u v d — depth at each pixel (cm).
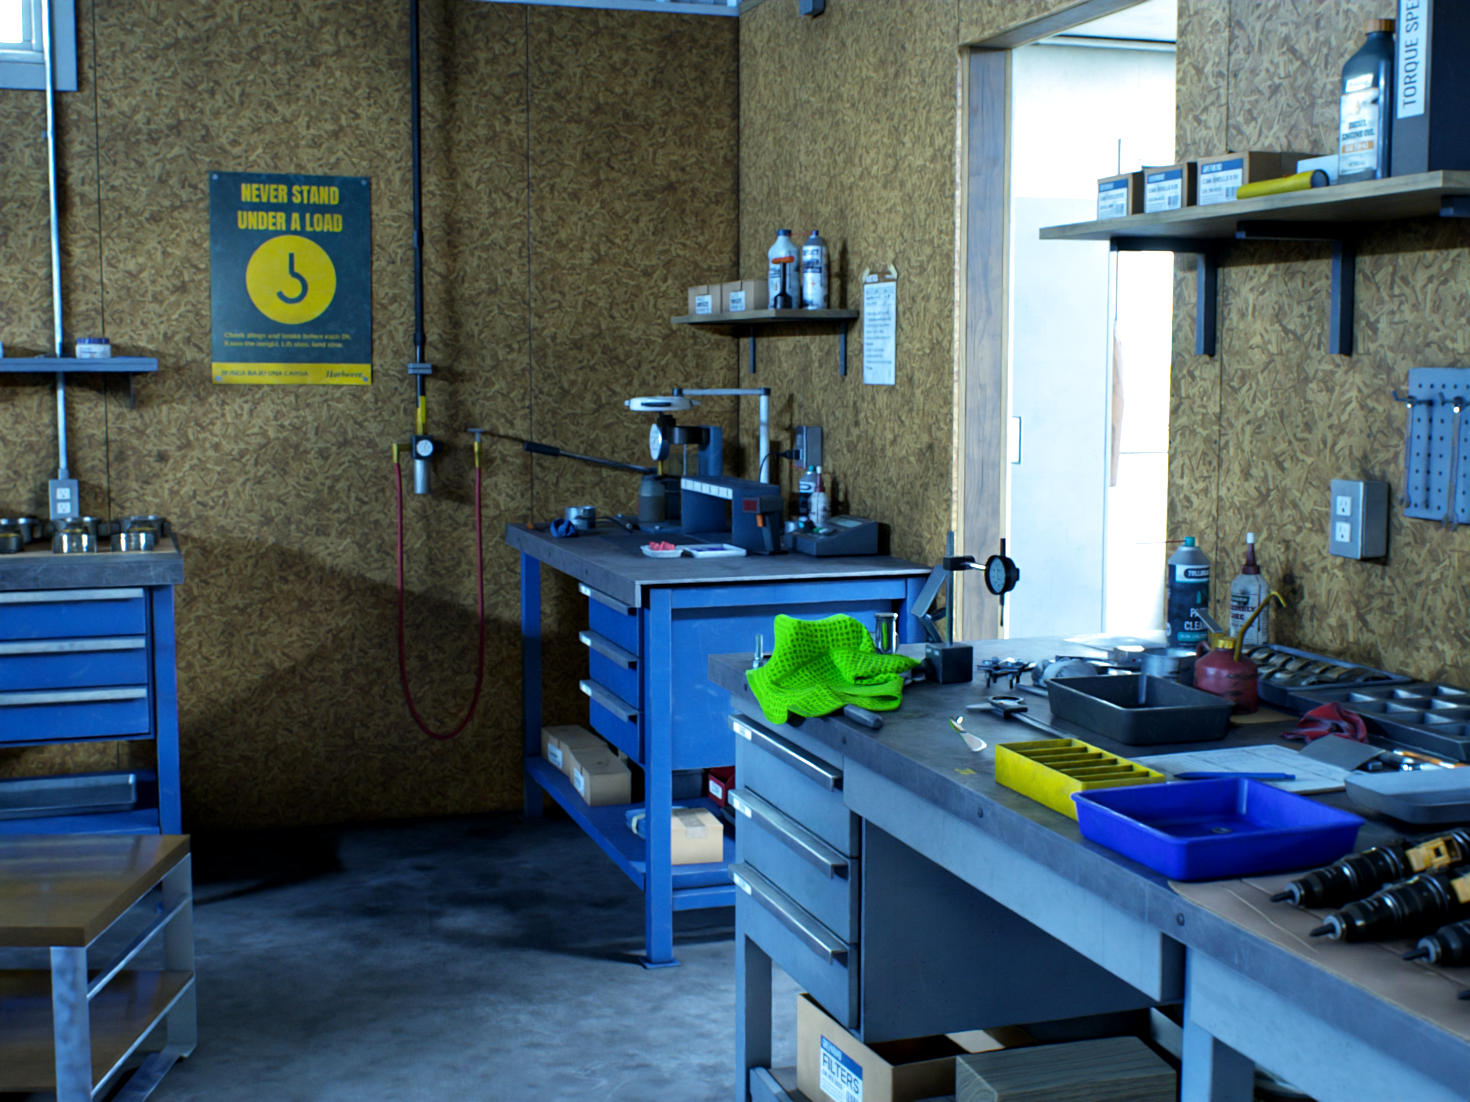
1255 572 296.8
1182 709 232.3
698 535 507.2
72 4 499.5
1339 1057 147.6
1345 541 276.4
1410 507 267.9
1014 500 464.9
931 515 434.9
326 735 540.6
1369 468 279.5
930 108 428.4
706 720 423.2
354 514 537.3
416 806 551.0
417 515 543.1
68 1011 306.2
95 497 514.3
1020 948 262.9
